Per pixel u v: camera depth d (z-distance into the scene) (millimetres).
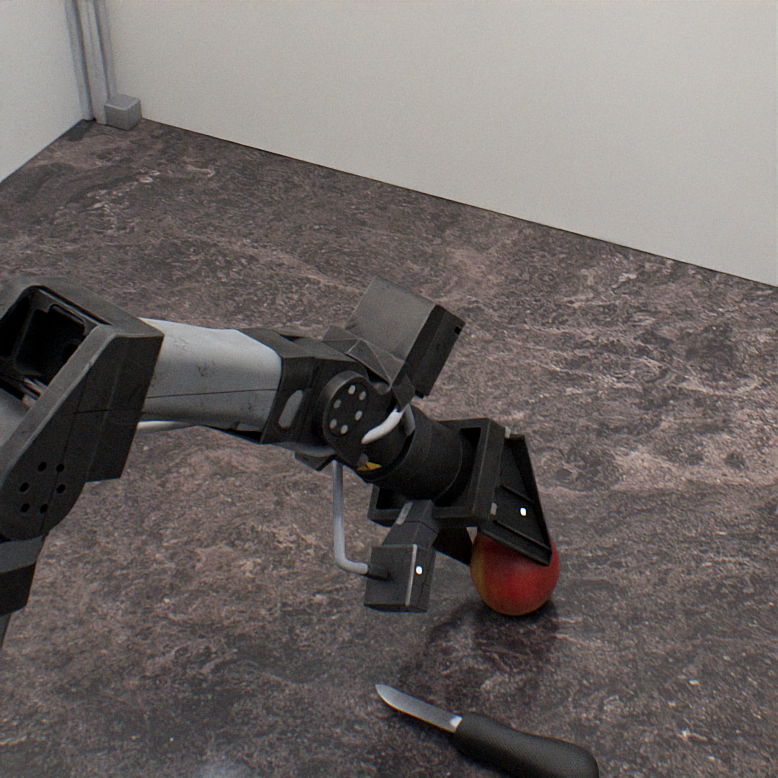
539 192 1789
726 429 1544
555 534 1442
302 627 1364
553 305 1695
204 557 1427
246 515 1466
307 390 1158
